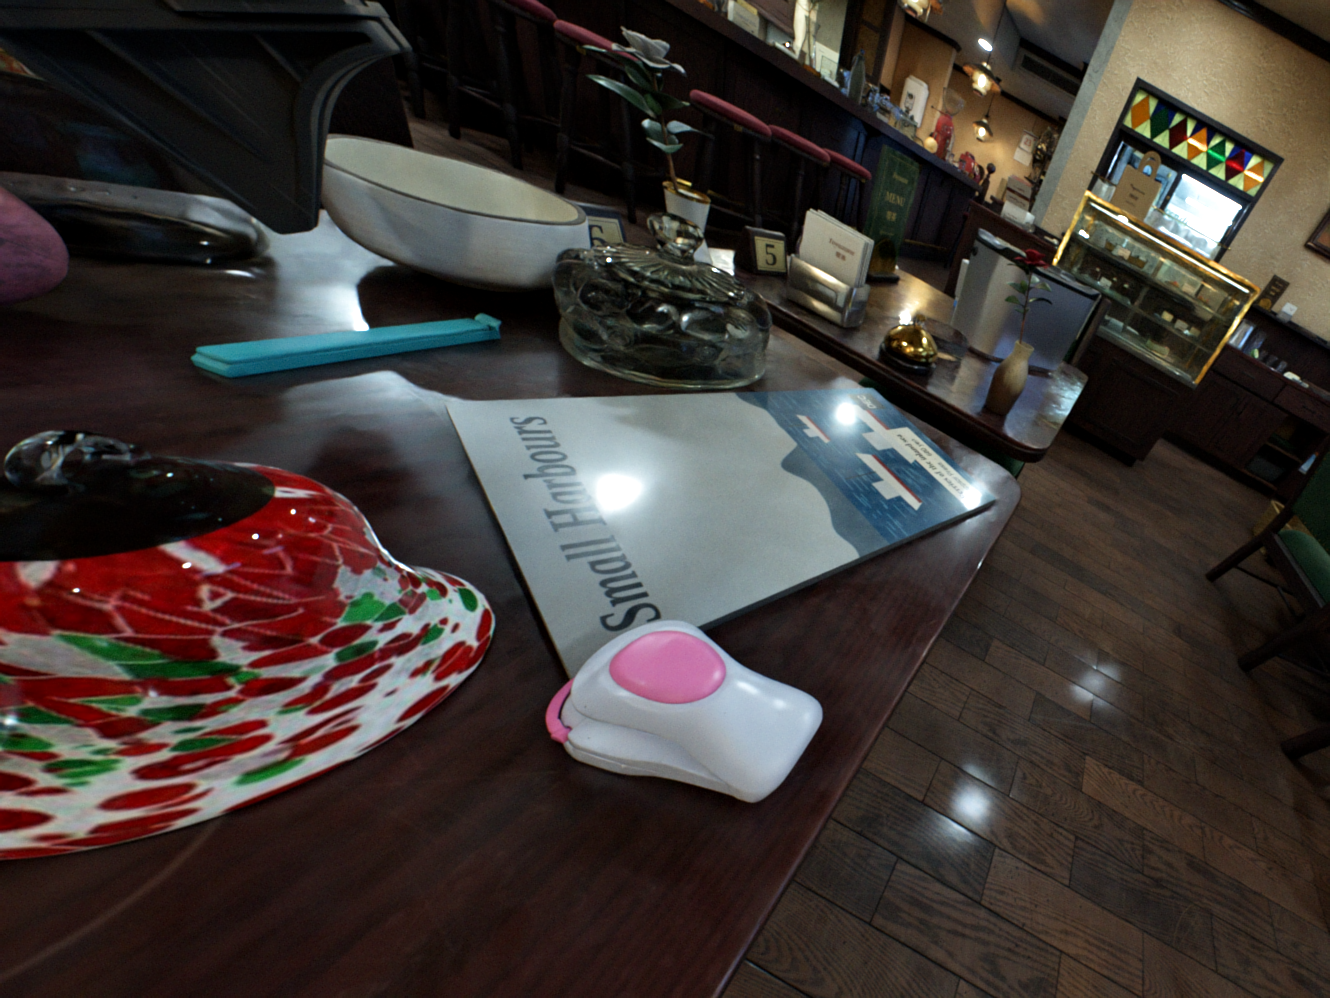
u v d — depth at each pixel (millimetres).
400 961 109
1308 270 2997
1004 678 956
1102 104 2892
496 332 288
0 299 171
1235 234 3013
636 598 195
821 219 532
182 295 218
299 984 102
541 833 135
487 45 2139
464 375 256
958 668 925
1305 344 3162
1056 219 3250
